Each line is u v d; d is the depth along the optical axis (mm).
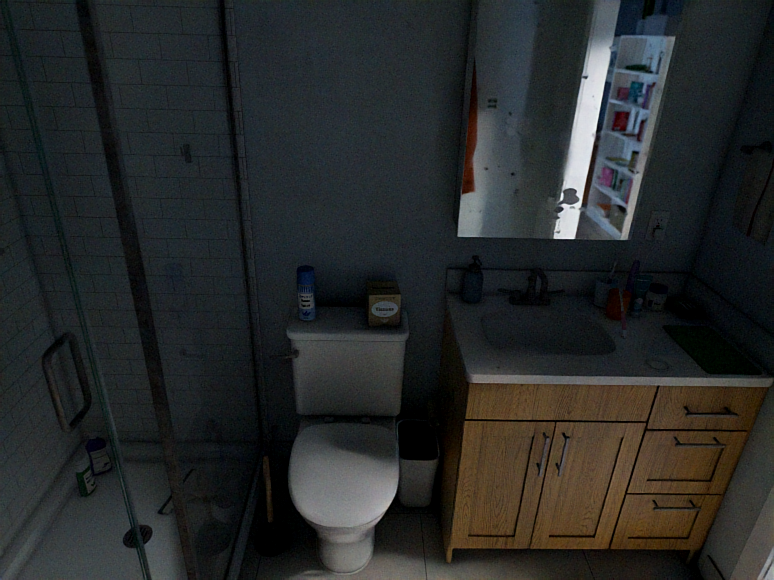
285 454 2405
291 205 1915
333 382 1994
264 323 2122
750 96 1746
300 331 1889
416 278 2047
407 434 2304
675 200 1928
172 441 1248
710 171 1884
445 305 2099
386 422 2061
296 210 1923
